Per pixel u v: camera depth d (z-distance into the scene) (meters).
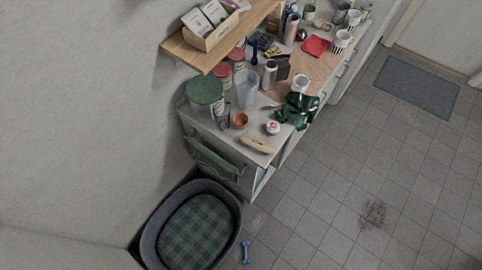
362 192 2.011
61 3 0.604
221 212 1.835
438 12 2.323
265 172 1.898
